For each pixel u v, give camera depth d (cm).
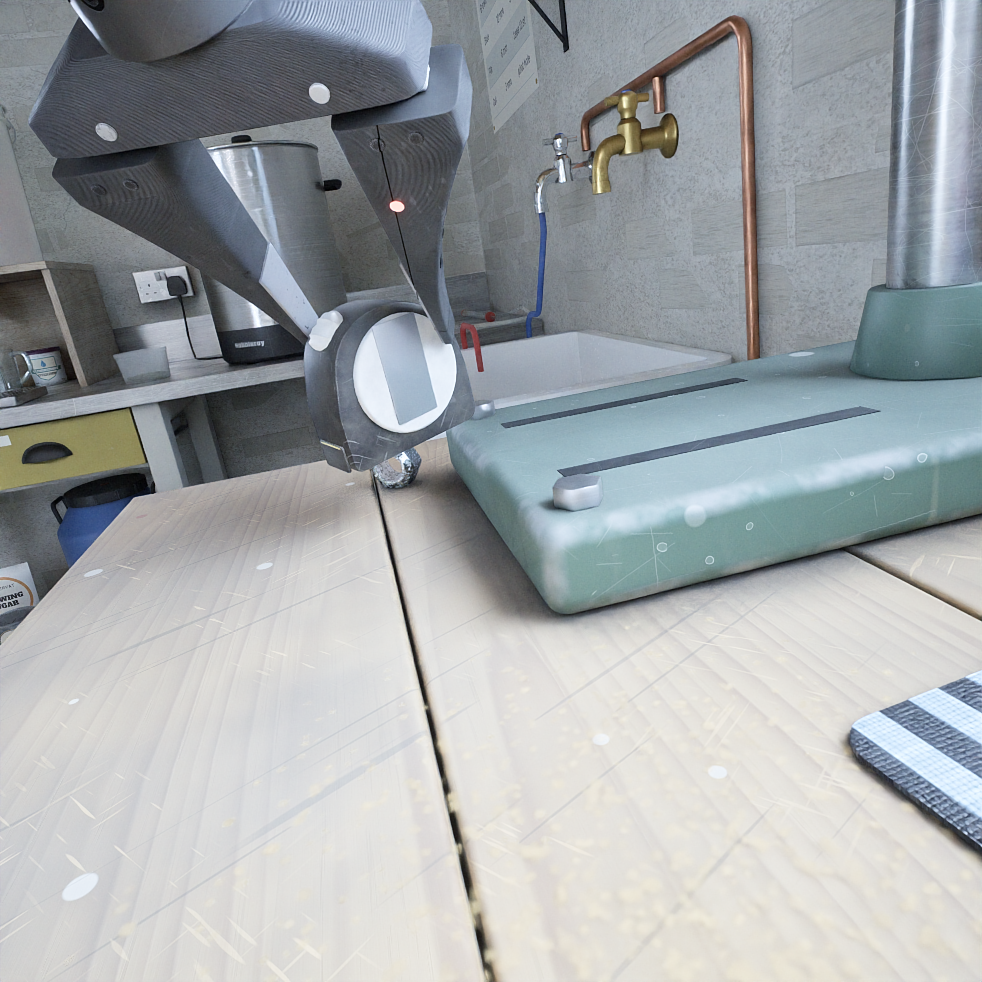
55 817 18.2
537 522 23.9
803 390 35.2
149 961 13.8
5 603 199.4
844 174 67.3
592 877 14.2
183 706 22.3
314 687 22.2
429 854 15.3
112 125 20.8
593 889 13.9
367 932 13.7
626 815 15.5
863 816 14.6
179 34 17.7
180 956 13.8
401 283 220.9
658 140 95.7
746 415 32.3
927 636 20.2
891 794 15.1
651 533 23.3
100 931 14.6
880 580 23.5
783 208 76.8
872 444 26.0
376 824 16.3
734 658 20.5
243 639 26.0
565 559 22.9
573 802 16.1
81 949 14.3
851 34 63.1
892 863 13.5
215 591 30.7
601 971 12.3
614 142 94.6
